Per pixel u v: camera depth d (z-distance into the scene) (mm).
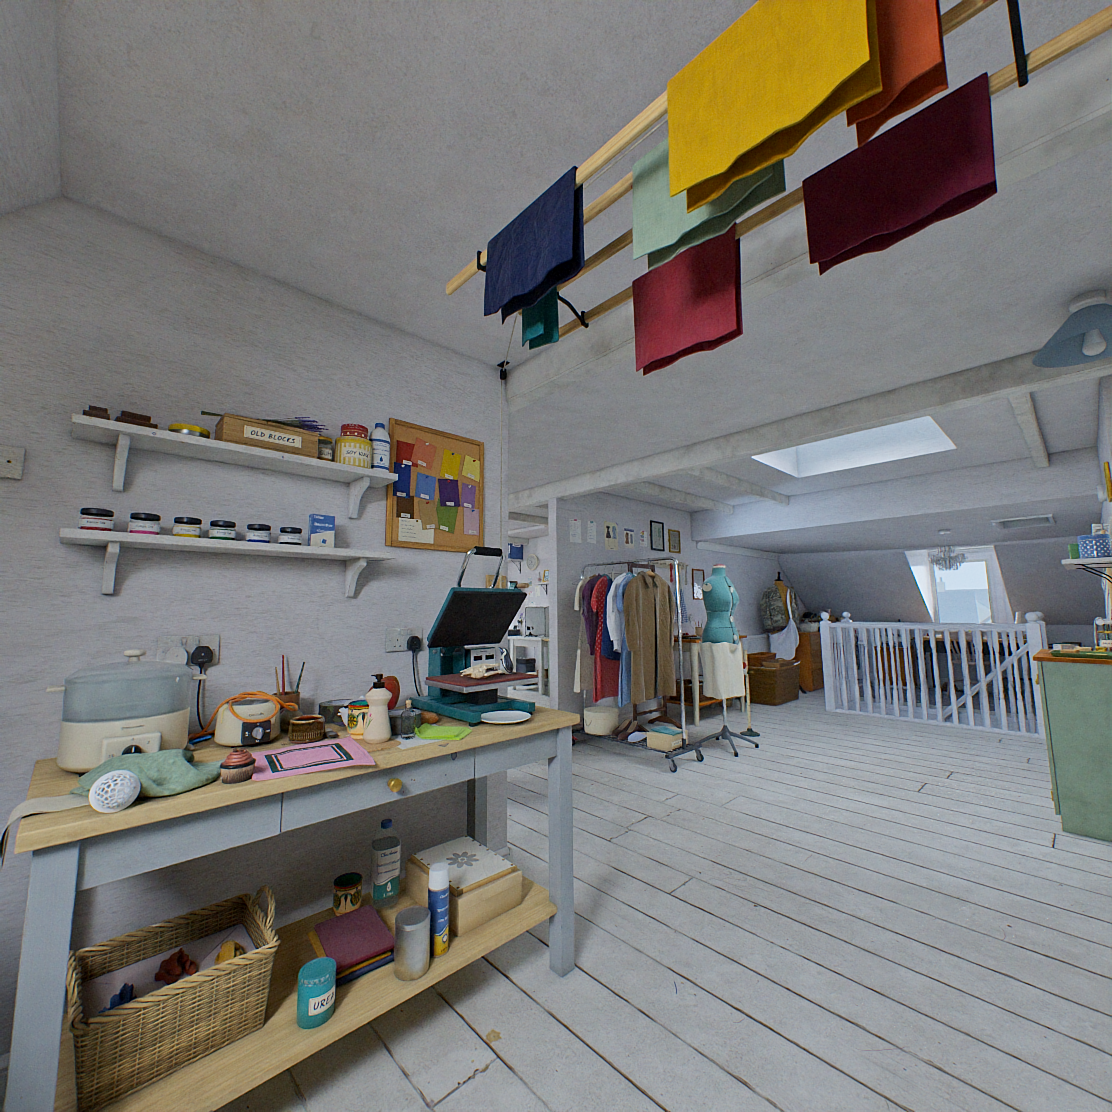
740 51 761
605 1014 1416
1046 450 3696
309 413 1757
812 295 1830
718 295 1185
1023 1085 1197
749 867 2210
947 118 884
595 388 2589
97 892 1284
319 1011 1141
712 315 1193
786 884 2072
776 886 2061
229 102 1118
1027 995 1472
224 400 1583
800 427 2958
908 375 2473
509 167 1289
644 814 2791
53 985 830
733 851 2356
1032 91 1081
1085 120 1022
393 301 1844
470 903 1478
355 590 1808
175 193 1360
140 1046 988
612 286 1769
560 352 2125
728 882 2090
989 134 840
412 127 1180
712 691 4030
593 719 4103
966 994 1478
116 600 1362
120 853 909
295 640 1657
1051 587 5860
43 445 1294
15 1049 795
